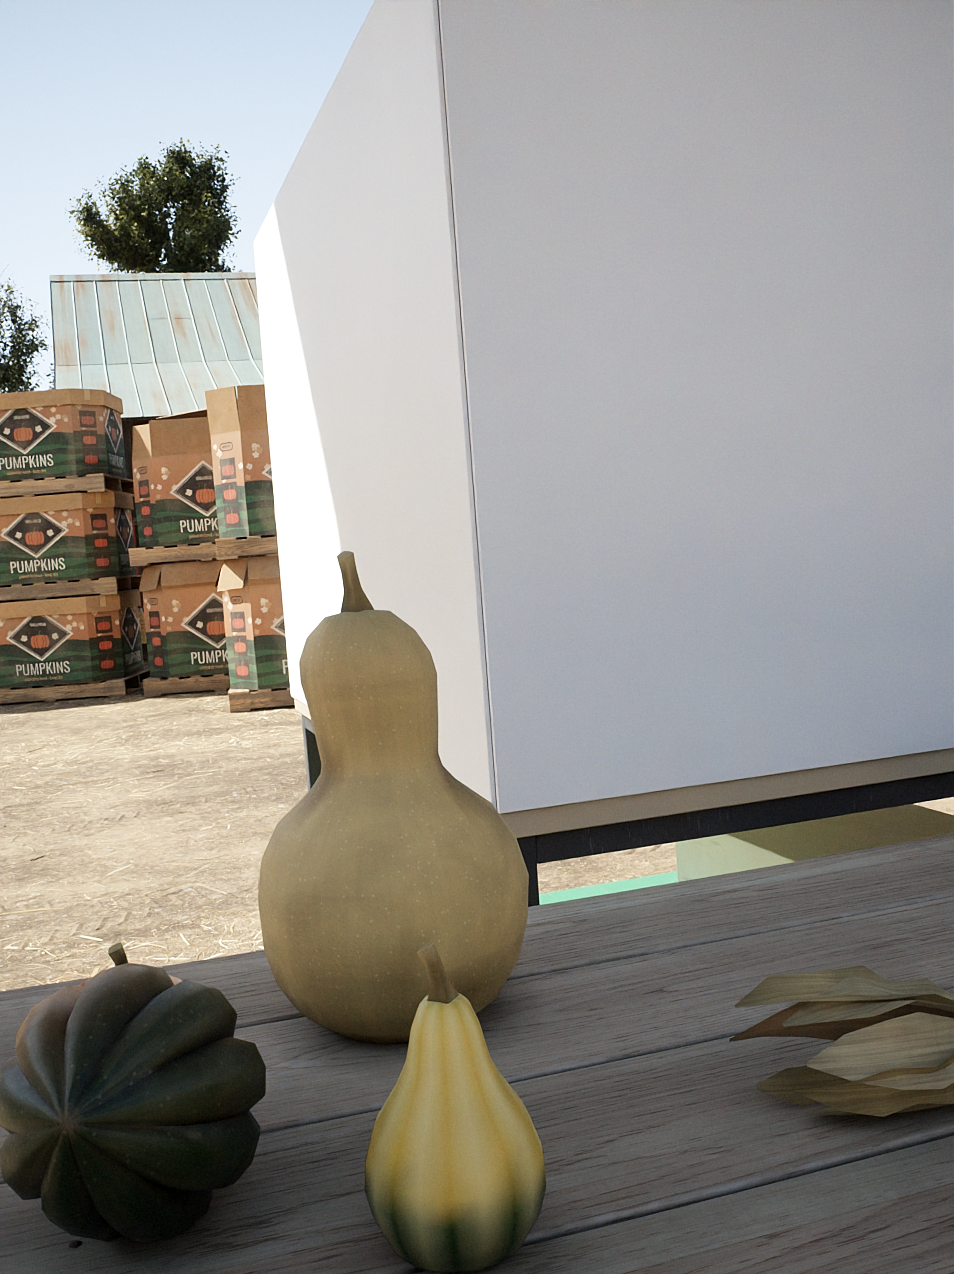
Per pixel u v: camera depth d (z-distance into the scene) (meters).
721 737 1.318
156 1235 0.474
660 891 0.955
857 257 1.338
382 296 1.477
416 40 1.246
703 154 1.275
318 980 0.671
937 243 1.369
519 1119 0.467
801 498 1.333
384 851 0.666
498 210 1.211
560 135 1.226
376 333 1.522
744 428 1.307
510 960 0.707
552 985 0.768
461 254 1.202
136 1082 0.456
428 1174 0.448
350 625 0.701
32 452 9.665
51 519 9.724
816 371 1.330
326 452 1.897
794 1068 0.592
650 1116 0.583
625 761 1.285
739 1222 0.486
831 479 1.343
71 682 9.798
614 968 0.790
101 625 9.847
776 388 1.316
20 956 3.185
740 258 1.295
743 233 1.294
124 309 16.412
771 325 1.310
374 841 0.668
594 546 1.262
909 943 0.793
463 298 1.205
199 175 46.049
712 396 1.293
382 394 1.522
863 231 1.339
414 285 1.339
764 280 1.305
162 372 14.876
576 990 0.756
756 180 1.296
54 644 9.770
